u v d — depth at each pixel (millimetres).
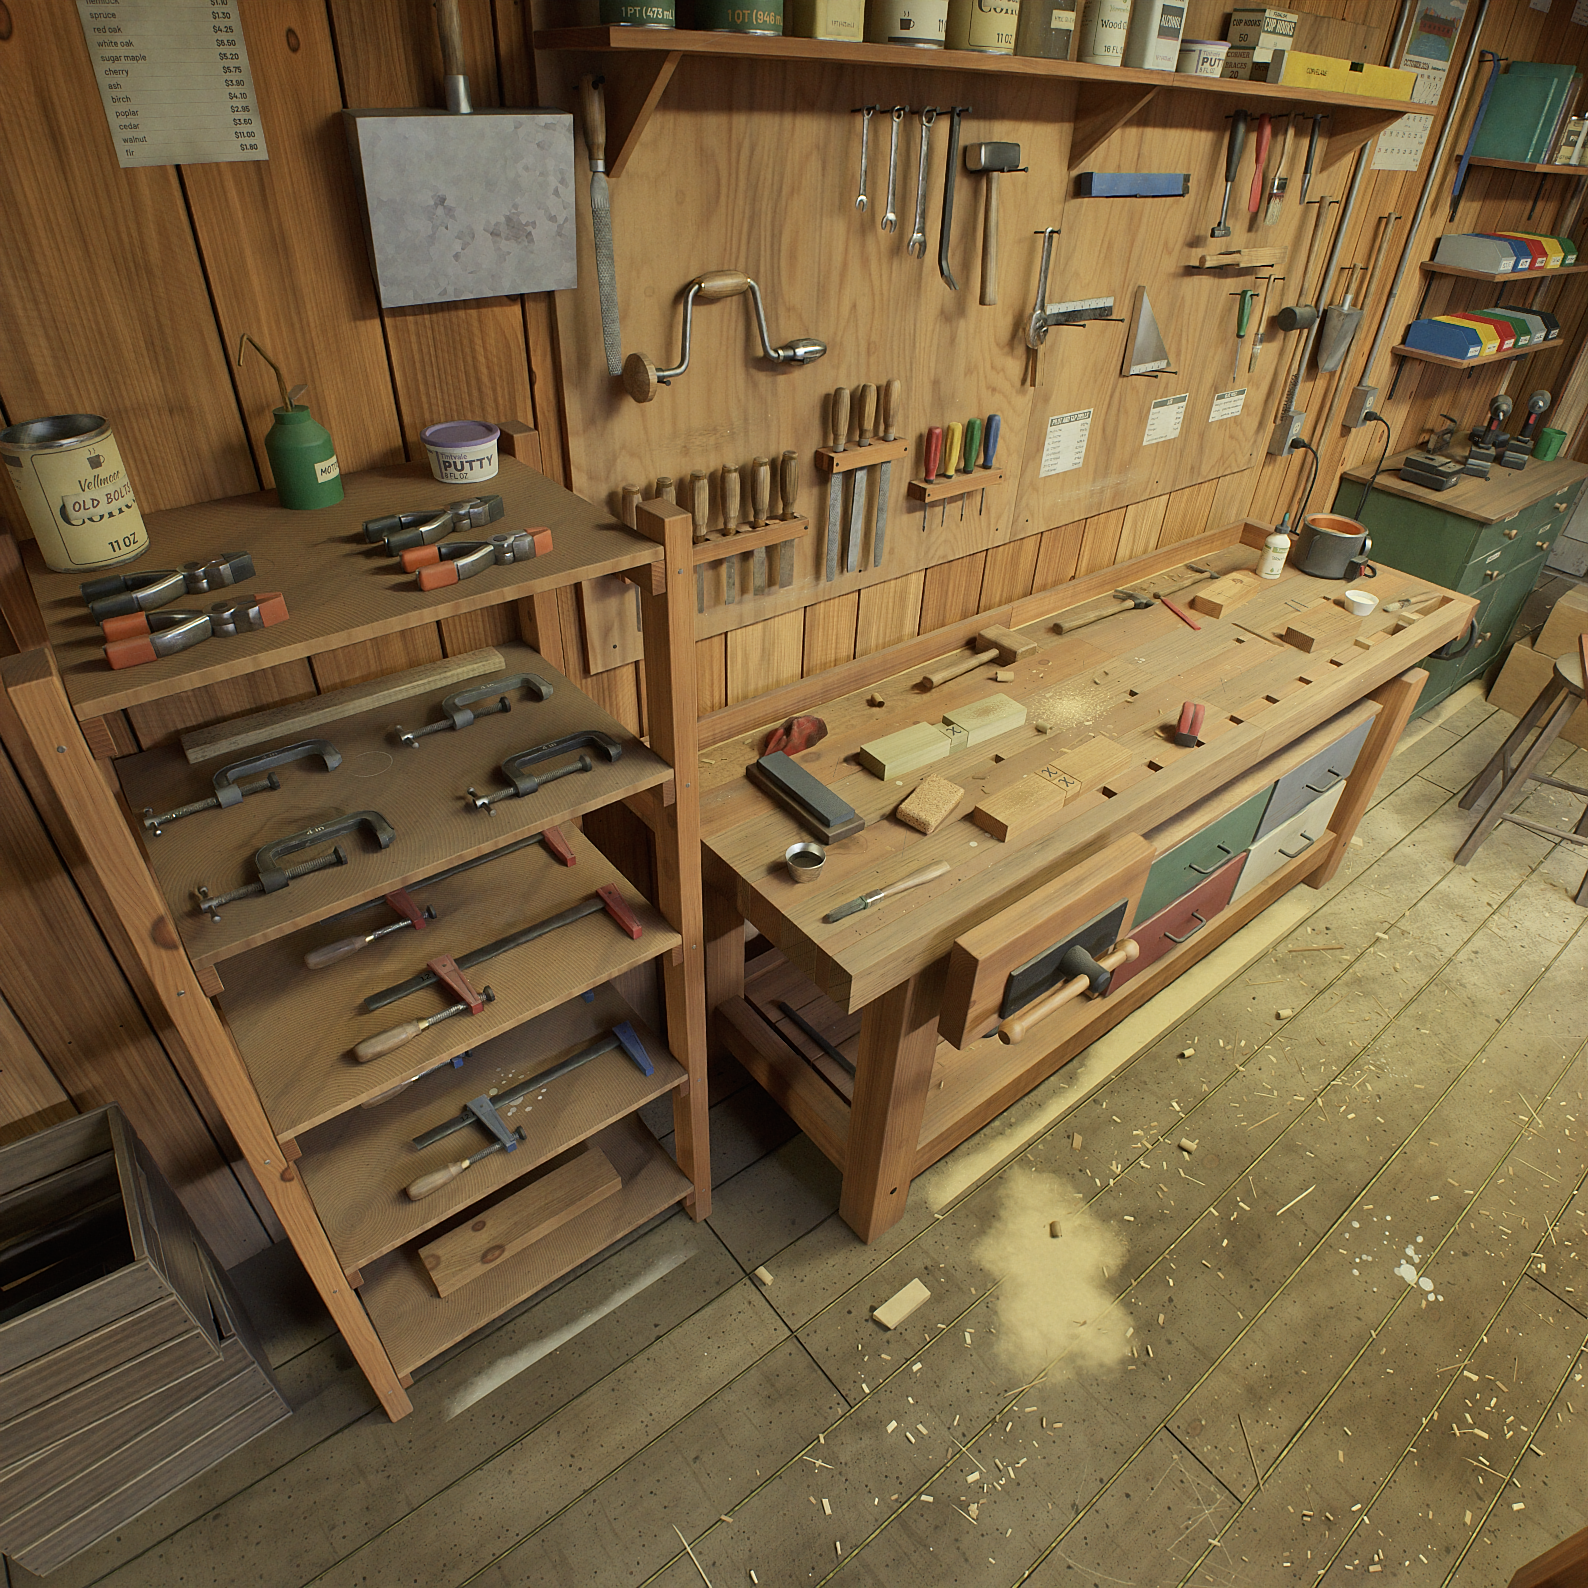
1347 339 2601
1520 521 3091
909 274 1645
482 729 1326
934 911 1421
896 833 1563
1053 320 1901
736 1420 1645
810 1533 1514
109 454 970
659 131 1271
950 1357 1742
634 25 1071
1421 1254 1914
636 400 1404
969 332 1797
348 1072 1232
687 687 1213
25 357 992
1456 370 3337
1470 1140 2133
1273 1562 1488
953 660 2157
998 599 2297
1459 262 2742
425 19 1062
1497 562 3145
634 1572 1462
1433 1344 1769
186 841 1119
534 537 1037
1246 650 2115
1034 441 2067
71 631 893
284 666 1334
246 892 1036
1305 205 2259
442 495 1195
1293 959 2577
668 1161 1886
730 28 1135
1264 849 2380
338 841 1129
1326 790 2475
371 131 1039
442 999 1334
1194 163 1947
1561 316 4652
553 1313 1781
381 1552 1465
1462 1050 2340
